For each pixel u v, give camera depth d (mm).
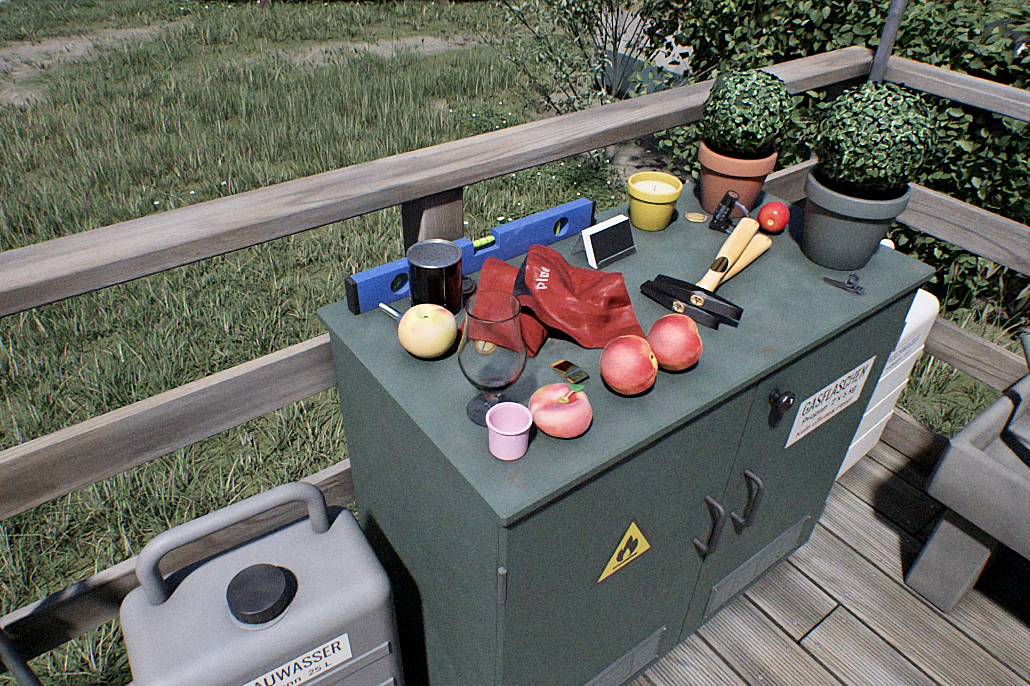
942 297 3280
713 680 1338
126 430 935
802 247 1158
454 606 988
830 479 1408
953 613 1461
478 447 787
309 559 967
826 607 1467
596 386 875
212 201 901
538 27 3504
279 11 7556
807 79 1414
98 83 5594
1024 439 1451
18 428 2437
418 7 7435
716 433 950
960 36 2686
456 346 933
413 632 1236
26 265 768
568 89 5914
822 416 1180
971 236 1506
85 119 4806
